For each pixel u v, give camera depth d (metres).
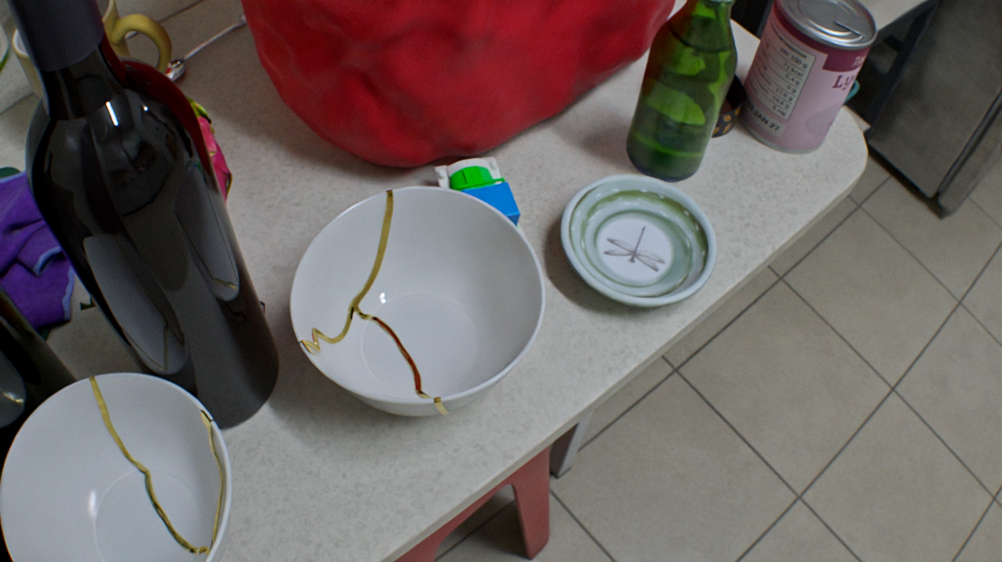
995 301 1.414
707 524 1.141
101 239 0.251
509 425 0.418
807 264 1.421
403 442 0.409
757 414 1.247
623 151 0.531
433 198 0.417
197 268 0.295
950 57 1.275
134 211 0.248
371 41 0.398
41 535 0.318
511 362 0.368
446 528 0.701
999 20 1.138
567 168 0.518
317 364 0.354
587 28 0.474
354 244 0.417
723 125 0.535
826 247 1.448
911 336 1.351
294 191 0.492
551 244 0.484
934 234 1.495
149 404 0.355
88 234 0.247
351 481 0.394
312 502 0.386
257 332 0.371
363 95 0.439
